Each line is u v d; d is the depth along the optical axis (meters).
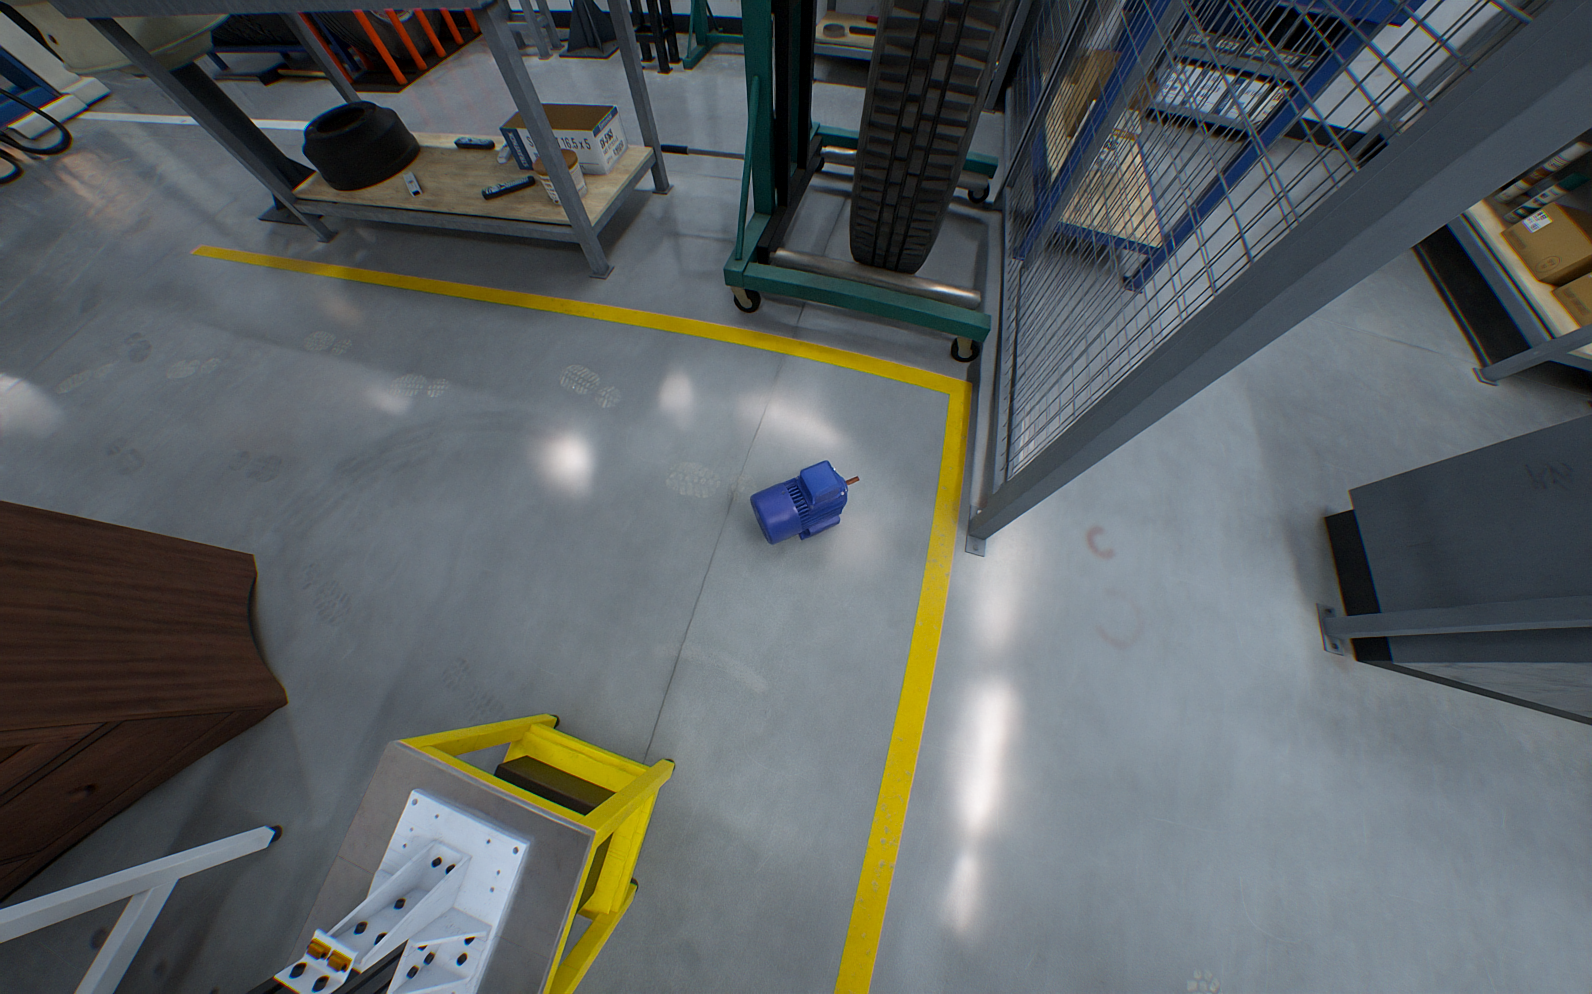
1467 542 0.816
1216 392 1.331
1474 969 0.724
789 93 1.064
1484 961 0.729
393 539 1.143
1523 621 0.674
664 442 1.252
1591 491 0.661
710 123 1.999
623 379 1.344
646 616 1.064
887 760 0.934
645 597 1.082
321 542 1.141
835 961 0.783
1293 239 0.353
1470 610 0.748
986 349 1.387
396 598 1.077
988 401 1.304
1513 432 1.276
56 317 1.590
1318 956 0.749
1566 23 0.193
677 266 1.551
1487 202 1.540
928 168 0.875
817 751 0.945
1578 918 0.748
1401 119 1.855
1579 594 0.651
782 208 1.379
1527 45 0.212
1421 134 0.261
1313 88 0.881
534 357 1.392
